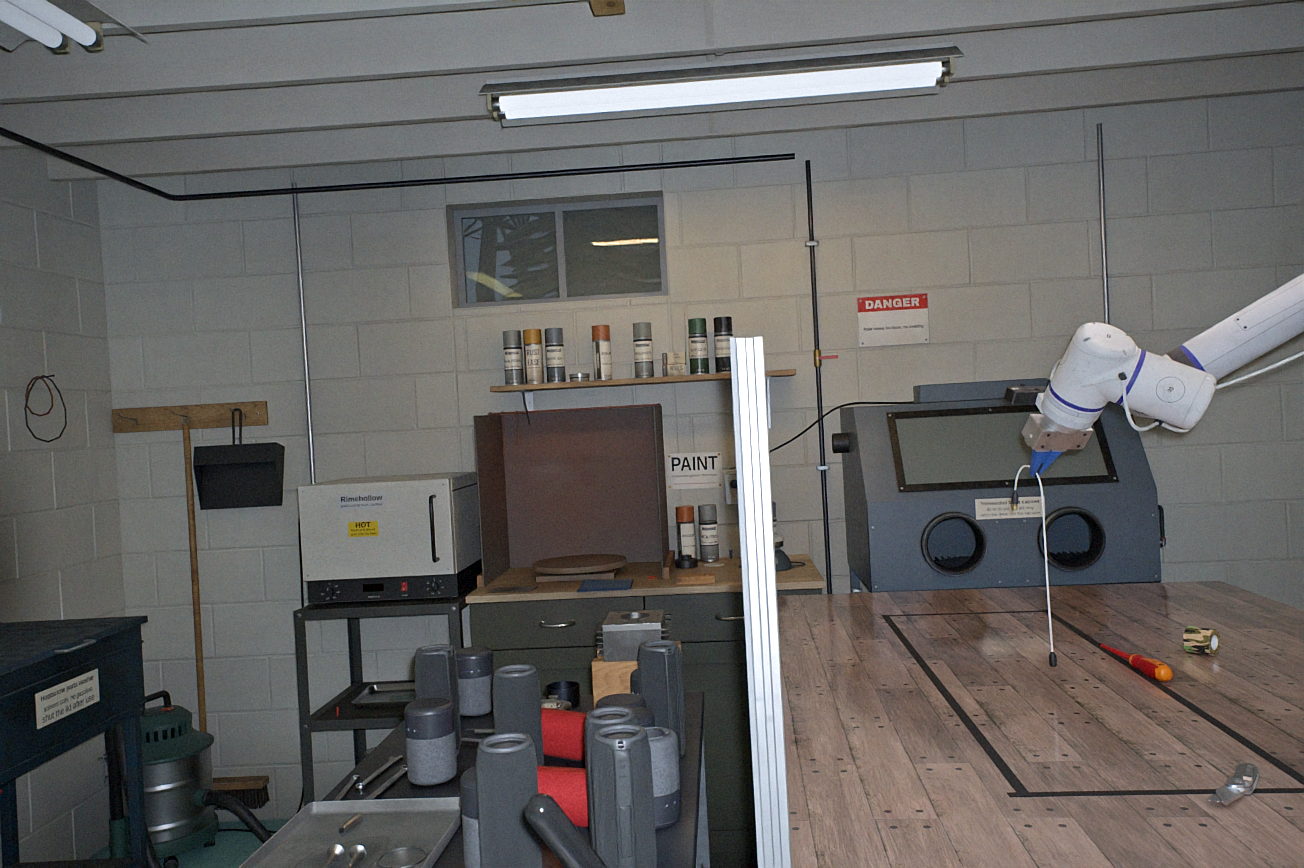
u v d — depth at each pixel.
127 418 3.819
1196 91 3.348
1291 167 3.592
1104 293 3.622
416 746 1.678
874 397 3.705
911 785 1.478
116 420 3.880
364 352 3.830
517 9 2.678
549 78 2.764
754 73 2.766
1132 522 3.077
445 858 1.403
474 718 2.054
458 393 3.809
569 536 3.760
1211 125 3.606
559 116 2.940
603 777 1.260
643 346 3.632
